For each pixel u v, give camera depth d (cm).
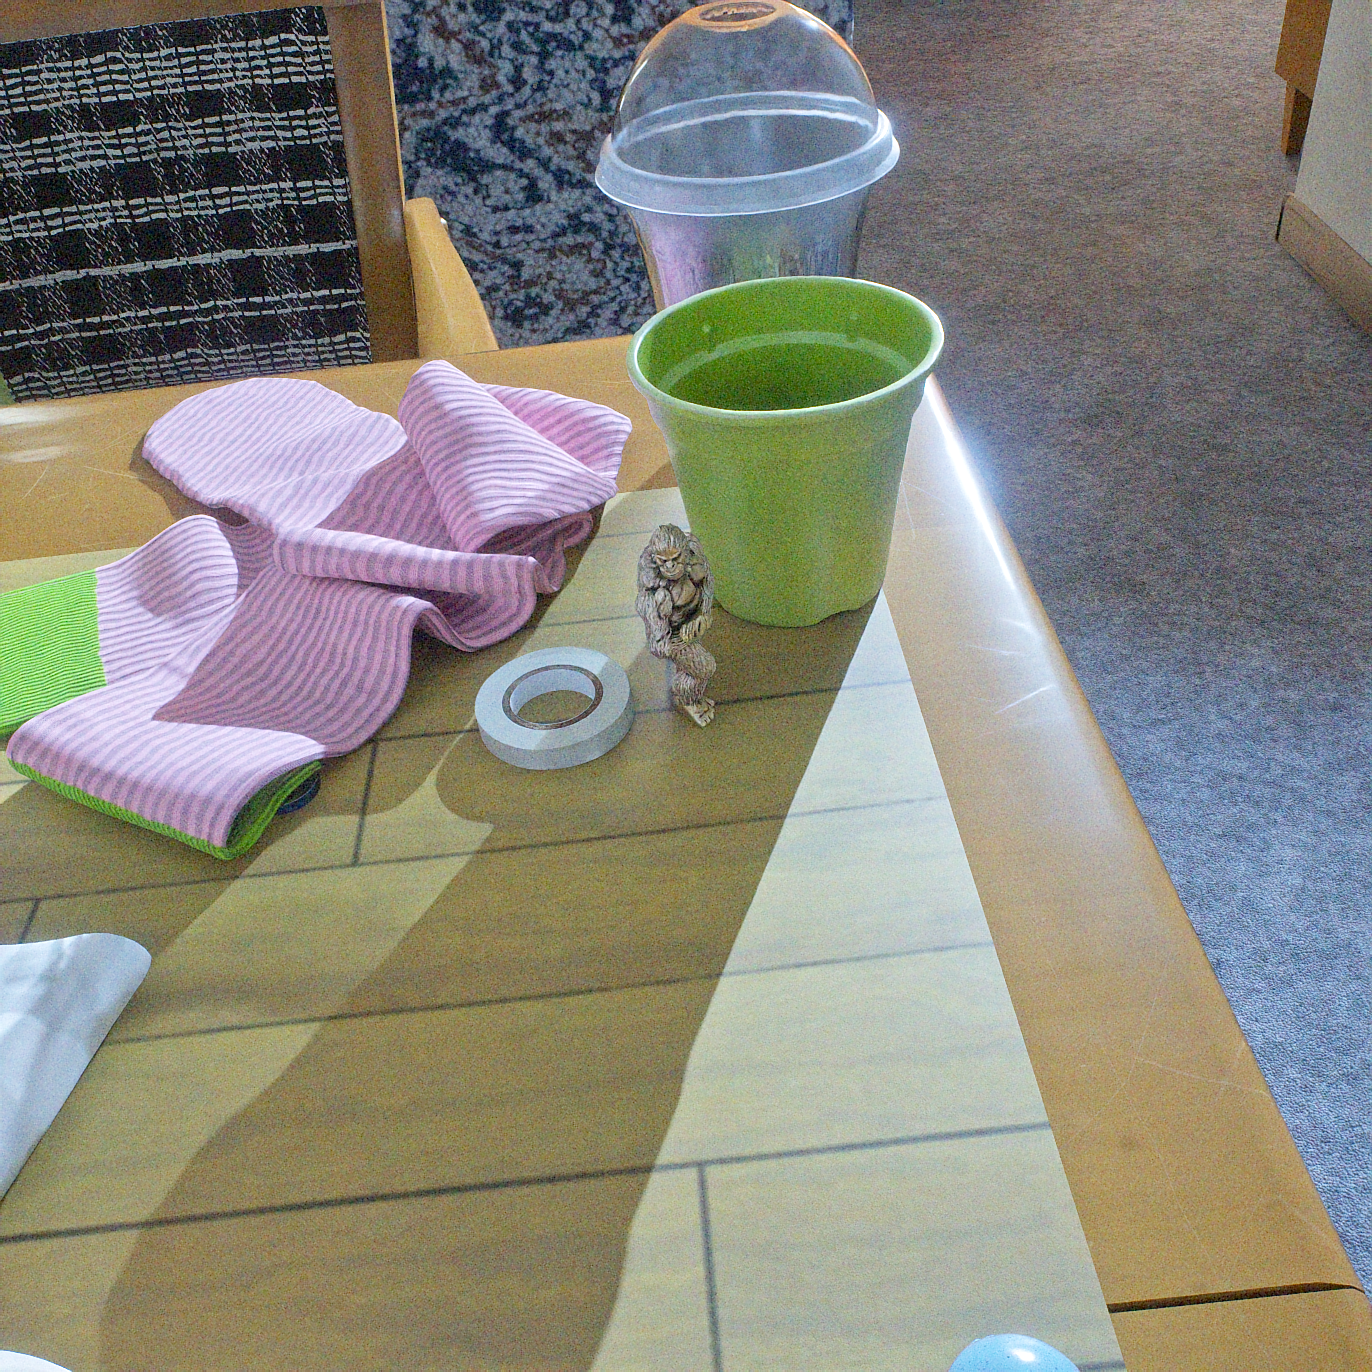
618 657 42.5
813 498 38.9
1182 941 32.1
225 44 95.0
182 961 34.2
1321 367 205.7
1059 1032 30.4
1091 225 257.1
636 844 36.0
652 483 51.0
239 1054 31.8
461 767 39.1
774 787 37.2
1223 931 124.4
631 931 33.7
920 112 320.1
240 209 99.1
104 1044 32.4
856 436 37.4
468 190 158.8
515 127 155.2
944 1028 30.6
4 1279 27.9
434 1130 29.7
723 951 32.9
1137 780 140.6
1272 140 283.8
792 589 41.5
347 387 60.0
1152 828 135.1
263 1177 29.2
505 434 47.2
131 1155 29.9
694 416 37.0
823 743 38.5
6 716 42.4
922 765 37.4
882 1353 25.1
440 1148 29.4
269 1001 33.0
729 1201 27.8
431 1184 28.7
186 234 99.7
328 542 42.7
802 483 38.4
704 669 38.7
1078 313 227.9
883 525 41.4
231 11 95.3
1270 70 320.6
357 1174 29.1
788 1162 28.3
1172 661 155.0
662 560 36.3
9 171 96.9
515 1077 30.6
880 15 393.9
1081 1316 25.3
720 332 43.3
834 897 33.9
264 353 104.0
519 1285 26.8
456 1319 26.4
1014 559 45.2
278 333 103.1
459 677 42.4
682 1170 28.4
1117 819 35.3
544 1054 31.0
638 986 32.3
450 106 153.0
